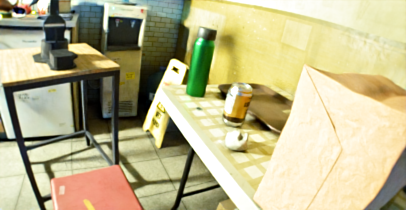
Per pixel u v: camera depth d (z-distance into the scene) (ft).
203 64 2.245
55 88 4.003
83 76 2.529
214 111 2.177
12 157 3.605
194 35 5.866
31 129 4.053
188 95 2.413
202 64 2.243
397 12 1.820
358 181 0.642
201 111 2.122
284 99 2.782
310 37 2.855
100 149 4.035
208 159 1.589
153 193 3.879
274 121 2.204
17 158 3.624
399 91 1.151
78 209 1.798
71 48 3.296
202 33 2.136
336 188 0.722
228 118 1.913
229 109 1.886
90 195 1.996
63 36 2.688
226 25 4.589
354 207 0.644
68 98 4.244
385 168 0.560
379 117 0.587
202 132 1.783
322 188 0.782
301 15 2.945
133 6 4.822
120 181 2.290
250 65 4.017
